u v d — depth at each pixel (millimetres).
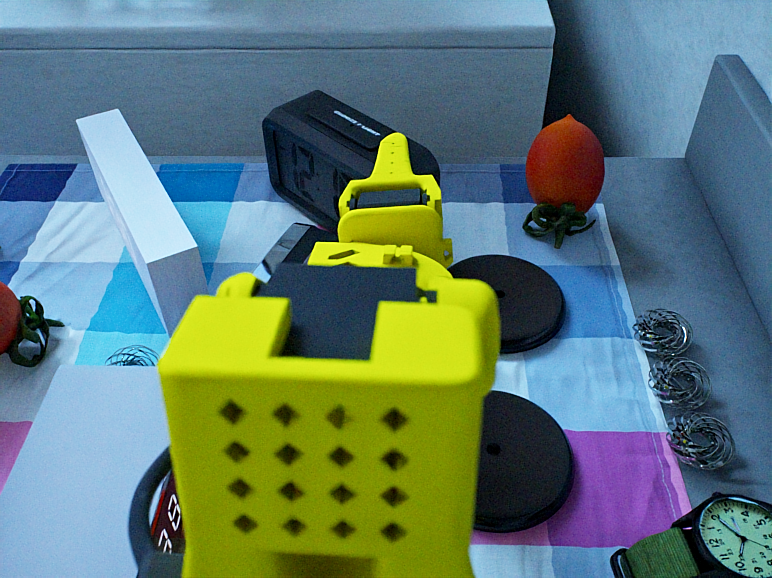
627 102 833
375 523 121
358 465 116
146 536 162
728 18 571
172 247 435
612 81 895
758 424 417
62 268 522
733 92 516
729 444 408
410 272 149
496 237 538
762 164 472
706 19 614
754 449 406
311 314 135
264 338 118
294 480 118
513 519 369
